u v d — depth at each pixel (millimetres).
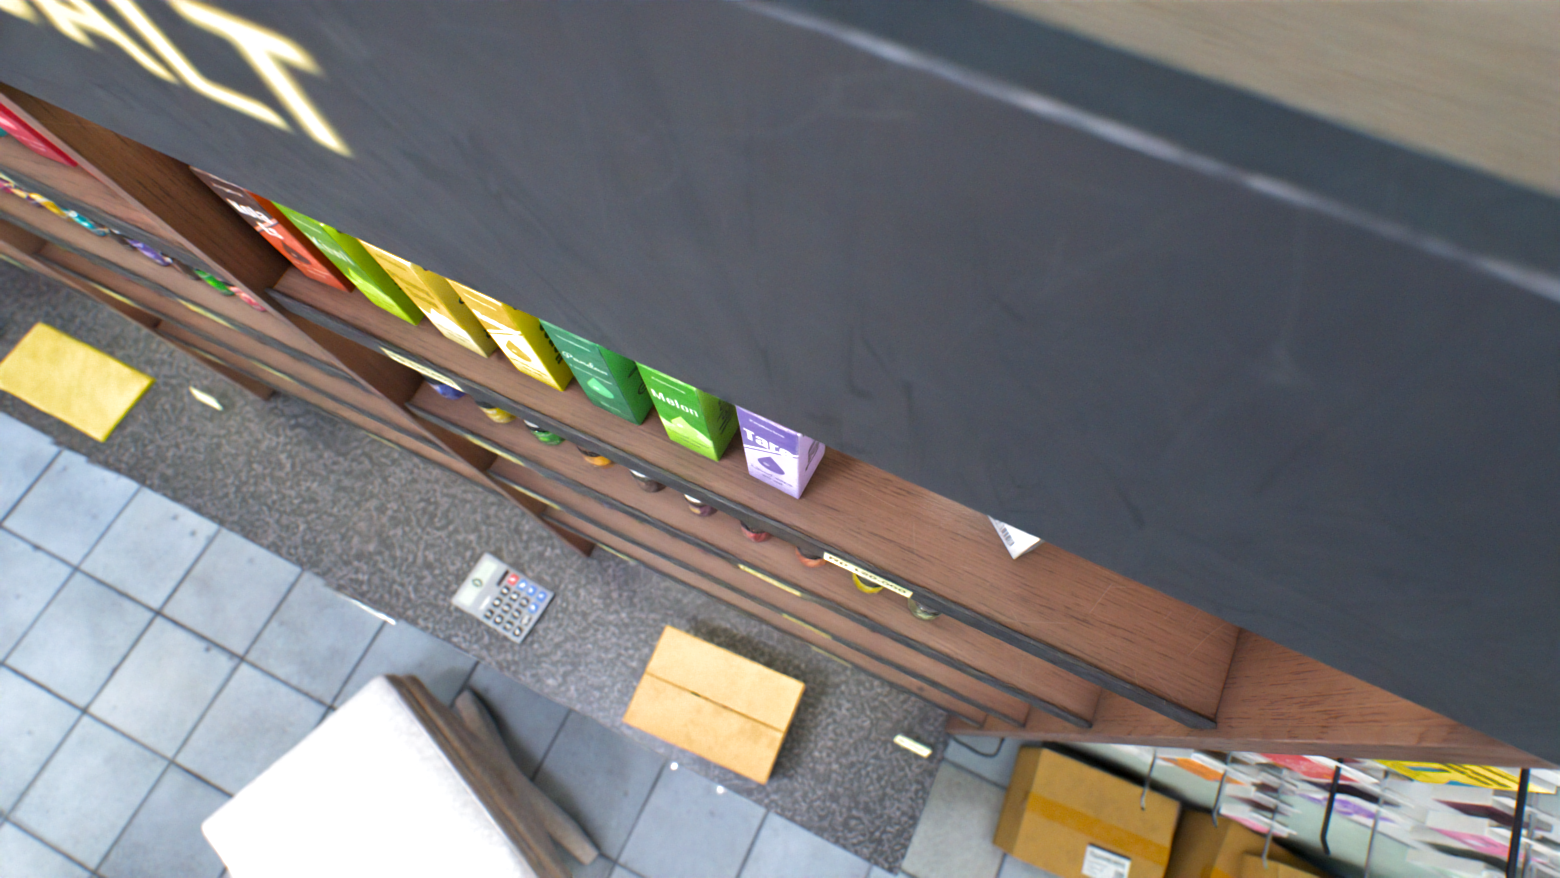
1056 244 152
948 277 178
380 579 1480
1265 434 178
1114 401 193
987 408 226
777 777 1366
